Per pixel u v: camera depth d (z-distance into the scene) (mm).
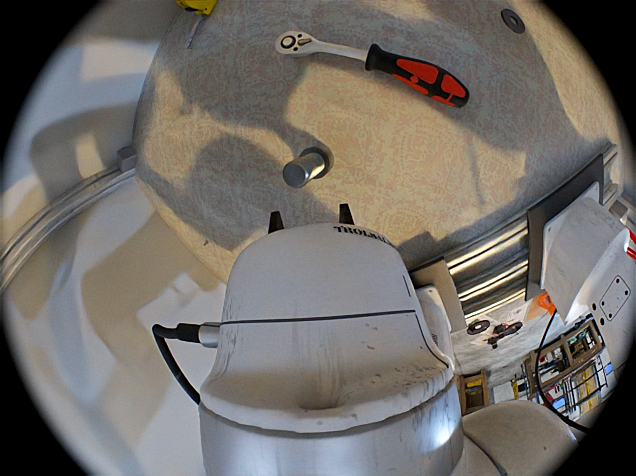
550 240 96
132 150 211
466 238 166
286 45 89
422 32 67
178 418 153
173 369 53
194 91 140
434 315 178
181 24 72
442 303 194
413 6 50
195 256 338
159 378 173
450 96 83
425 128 122
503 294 178
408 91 108
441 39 65
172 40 88
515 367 1936
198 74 126
